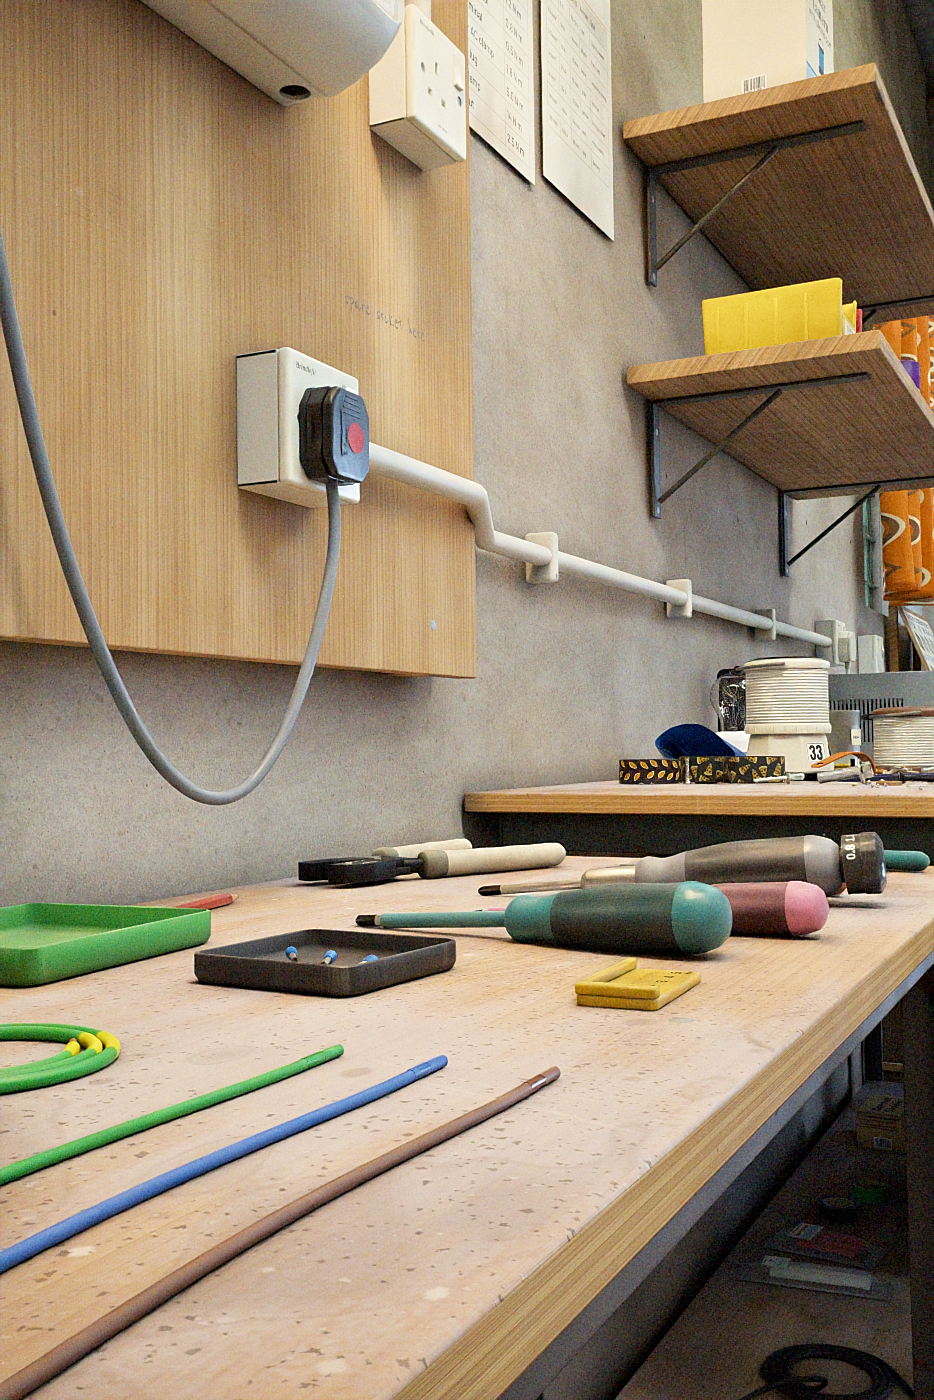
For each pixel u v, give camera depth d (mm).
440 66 1037
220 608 834
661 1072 378
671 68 1848
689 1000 483
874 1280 1739
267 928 691
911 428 1889
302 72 861
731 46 1617
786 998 485
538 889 813
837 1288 1715
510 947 615
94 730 794
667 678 1763
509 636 1326
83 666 788
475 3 1282
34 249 701
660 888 582
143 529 771
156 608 779
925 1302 954
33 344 699
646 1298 1617
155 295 787
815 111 1582
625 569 1631
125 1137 323
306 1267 241
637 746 1650
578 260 1521
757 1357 1526
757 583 2197
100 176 748
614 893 593
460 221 1151
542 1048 410
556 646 1430
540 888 812
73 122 731
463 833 1220
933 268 2112
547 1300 246
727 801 1106
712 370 1587
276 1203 274
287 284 911
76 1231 258
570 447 1483
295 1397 193
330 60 855
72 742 777
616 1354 1523
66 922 675
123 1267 242
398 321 1048
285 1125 319
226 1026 449
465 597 1139
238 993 509
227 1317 220
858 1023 515
